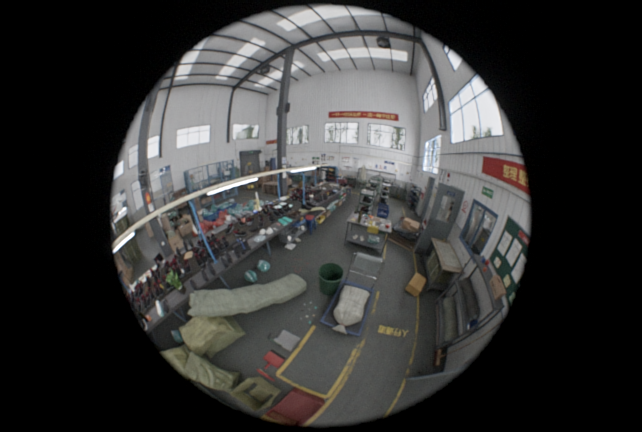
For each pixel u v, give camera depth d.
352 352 1.030
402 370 0.532
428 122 3.617
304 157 9.904
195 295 0.818
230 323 1.076
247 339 1.051
